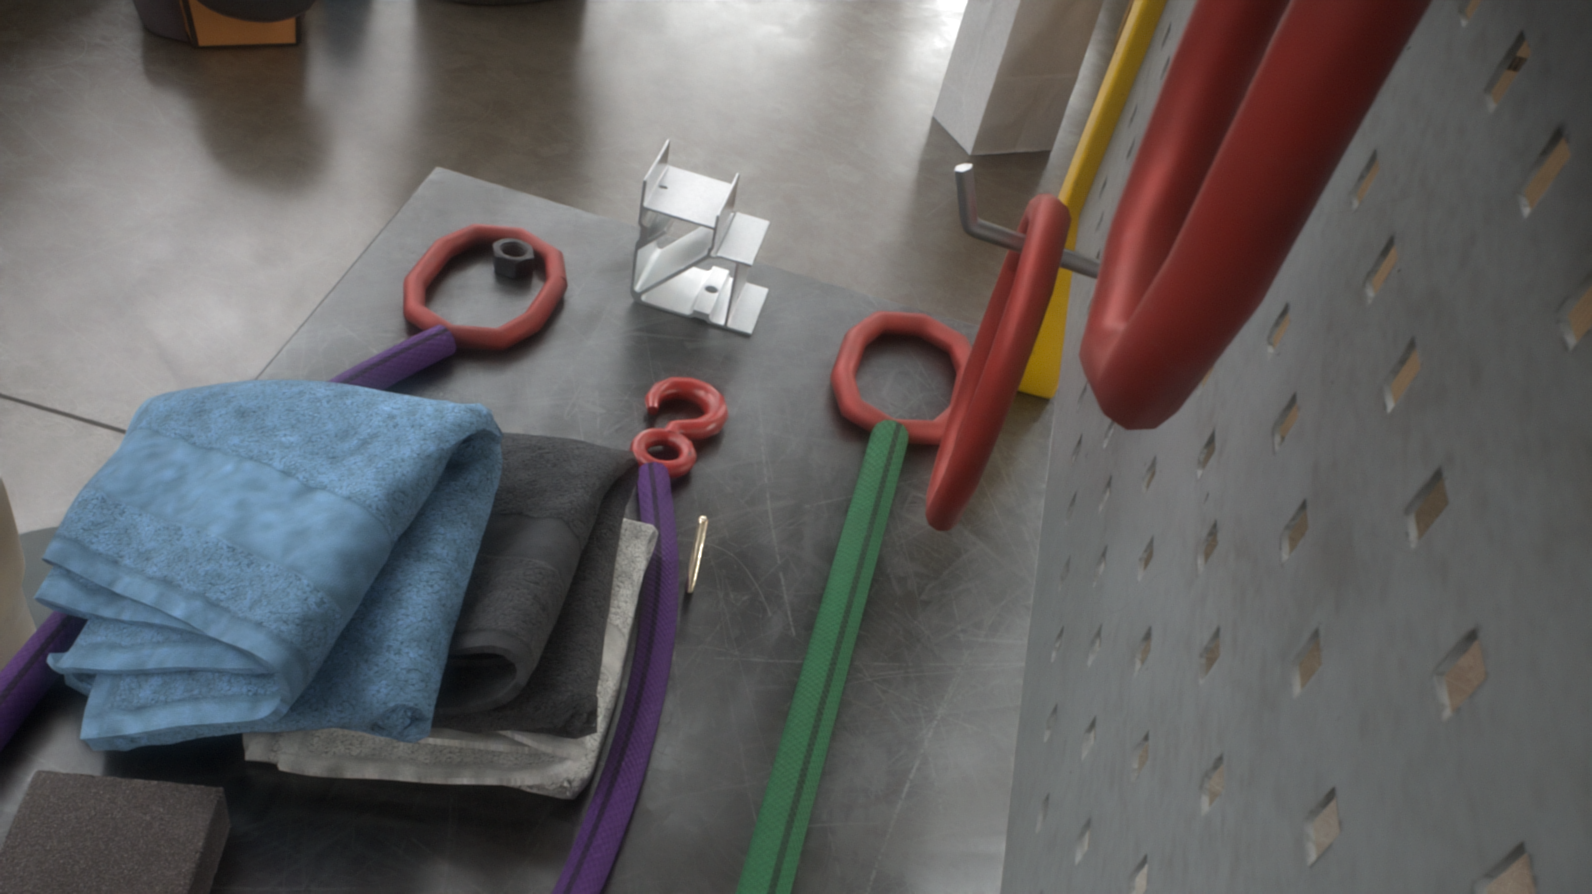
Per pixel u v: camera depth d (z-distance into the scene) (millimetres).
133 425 610
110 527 552
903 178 2506
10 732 532
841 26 2899
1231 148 177
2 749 537
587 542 591
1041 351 810
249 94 2270
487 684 534
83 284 1863
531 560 551
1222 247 183
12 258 1871
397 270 799
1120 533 412
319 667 498
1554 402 184
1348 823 206
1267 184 175
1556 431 181
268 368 718
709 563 682
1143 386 209
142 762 544
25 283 1841
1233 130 177
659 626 622
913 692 648
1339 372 268
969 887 577
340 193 2128
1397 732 199
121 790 503
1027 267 414
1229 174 178
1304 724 233
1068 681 422
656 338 803
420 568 524
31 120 2097
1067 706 413
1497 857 165
